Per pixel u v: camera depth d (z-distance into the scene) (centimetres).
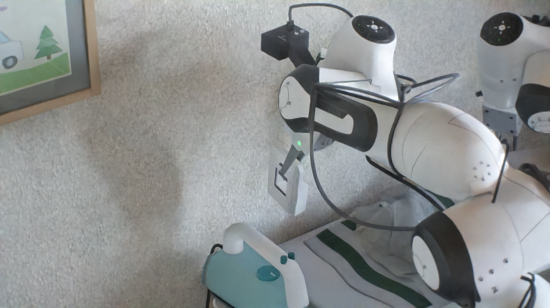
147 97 211.1
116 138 210.4
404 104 160.1
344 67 184.7
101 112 206.3
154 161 217.5
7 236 204.4
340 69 185.3
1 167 198.4
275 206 240.9
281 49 196.3
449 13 250.3
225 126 224.7
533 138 285.0
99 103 205.4
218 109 222.0
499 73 204.4
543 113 196.7
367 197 256.8
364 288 222.7
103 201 214.0
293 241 236.7
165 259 228.3
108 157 210.9
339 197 251.4
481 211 146.6
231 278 219.2
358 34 181.0
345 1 231.1
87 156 208.1
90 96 201.2
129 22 202.8
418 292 221.7
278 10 221.7
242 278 217.5
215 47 216.0
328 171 246.4
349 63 183.7
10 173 199.9
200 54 214.6
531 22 218.7
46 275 212.6
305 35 199.0
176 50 211.0
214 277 222.1
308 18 226.9
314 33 229.3
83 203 211.5
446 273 144.7
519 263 146.5
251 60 222.3
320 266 229.3
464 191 150.5
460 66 258.9
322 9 228.2
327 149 243.7
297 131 179.1
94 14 195.6
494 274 146.1
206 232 232.1
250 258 221.5
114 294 223.9
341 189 250.8
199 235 231.3
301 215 246.5
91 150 208.1
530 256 146.8
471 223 145.7
